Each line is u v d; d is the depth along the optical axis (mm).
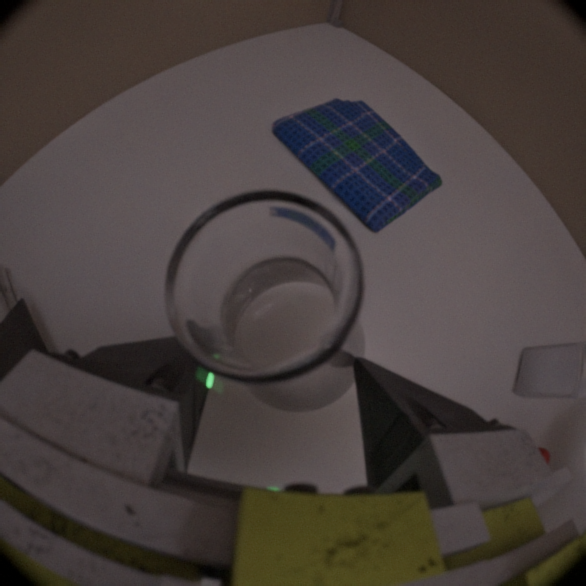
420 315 293
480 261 328
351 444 245
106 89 302
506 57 289
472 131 418
